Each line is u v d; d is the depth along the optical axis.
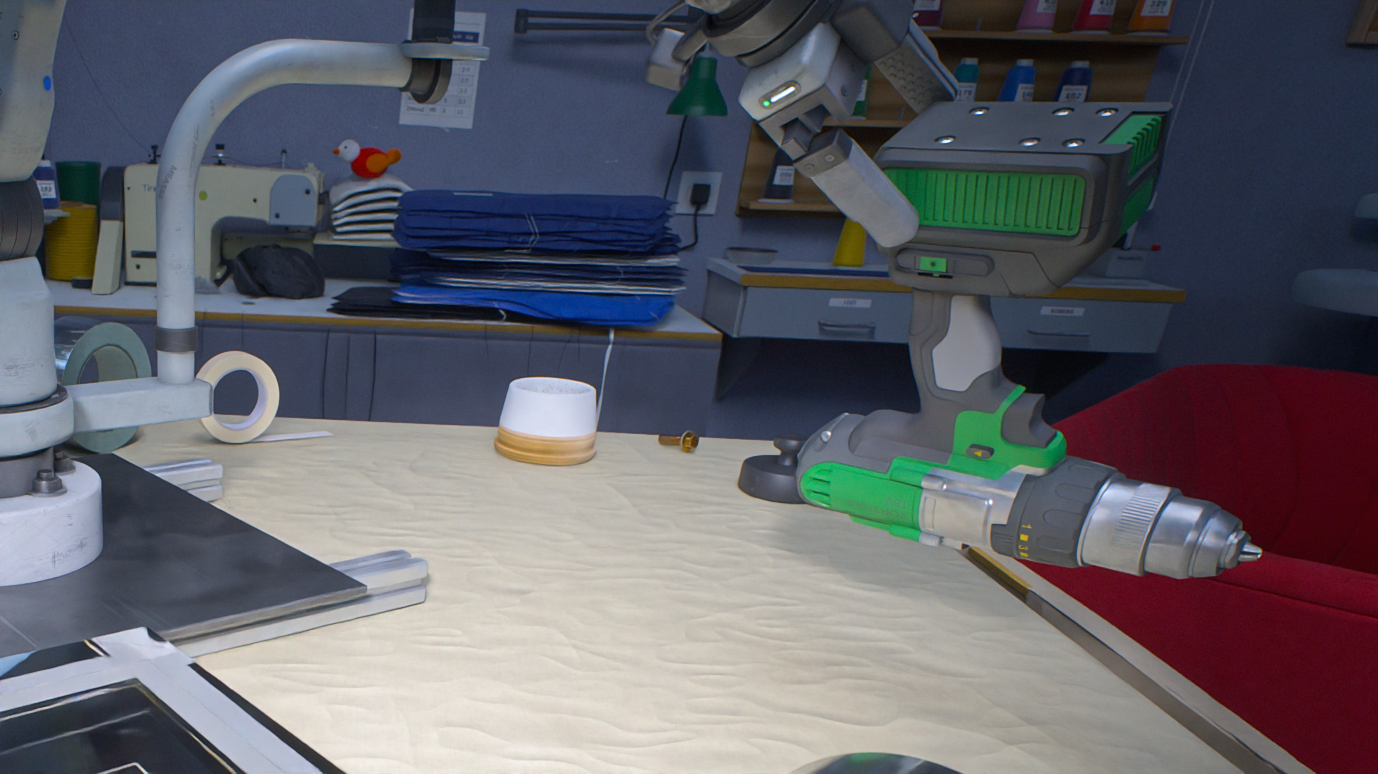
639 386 2.161
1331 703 1.175
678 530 0.971
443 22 0.796
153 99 2.557
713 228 2.577
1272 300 2.549
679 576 0.875
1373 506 2.128
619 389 2.165
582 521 0.987
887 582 0.876
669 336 2.130
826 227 2.558
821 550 0.936
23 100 0.634
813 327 2.388
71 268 2.450
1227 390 2.182
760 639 0.773
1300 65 2.362
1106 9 2.275
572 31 2.438
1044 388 2.616
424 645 0.751
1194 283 2.547
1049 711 0.691
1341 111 2.390
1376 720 1.154
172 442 1.180
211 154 2.595
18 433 0.697
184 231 0.784
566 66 2.467
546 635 0.771
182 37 2.501
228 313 2.175
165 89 2.547
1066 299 2.329
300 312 2.200
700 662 0.739
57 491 0.731
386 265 2.665
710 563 0.902
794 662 0.742
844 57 0.512
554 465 1.141
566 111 2.503
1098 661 0.759
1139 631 1.276
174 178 0.769
